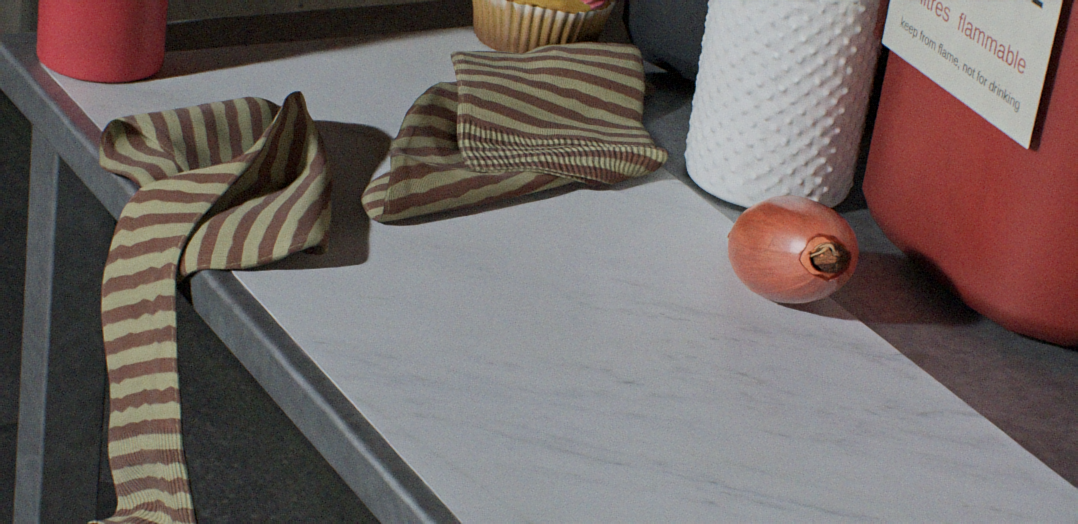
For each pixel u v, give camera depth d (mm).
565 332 944
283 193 997
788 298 967
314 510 2362
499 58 1126
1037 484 889
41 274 1150
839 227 954
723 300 984
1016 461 901
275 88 1110
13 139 2986
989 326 994
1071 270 959
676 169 1089
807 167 1050
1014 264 967
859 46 1034
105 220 1143
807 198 975
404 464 849
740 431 895
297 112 1028
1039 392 951
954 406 931
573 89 1115
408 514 831
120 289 991
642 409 900
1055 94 937
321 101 1104
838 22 1023
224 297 940
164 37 1105
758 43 1030
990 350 976
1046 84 939
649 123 1130
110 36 1081
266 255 954
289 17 1187
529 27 1163
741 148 1049
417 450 856
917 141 1009
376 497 850
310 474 2416
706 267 1007
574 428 882
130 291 986
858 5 1023
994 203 969
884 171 1034
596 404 899
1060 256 958
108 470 2379
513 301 961
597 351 934
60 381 1168
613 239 1019
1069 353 982
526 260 993
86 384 1176
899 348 968
